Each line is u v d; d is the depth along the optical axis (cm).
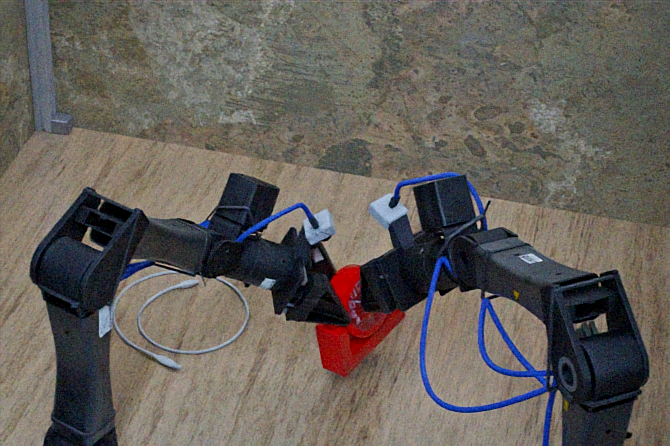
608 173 245.5
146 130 265.9
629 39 231.0
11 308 231.2
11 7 249.1
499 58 238.9
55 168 259.9
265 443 209.4
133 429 211.3
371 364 222.1
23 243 243.7
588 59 234.8
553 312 160.7
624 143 241.5
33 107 266.0
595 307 163.5
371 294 202.9
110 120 266.8
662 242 245.4
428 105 247.3
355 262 240.6
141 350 223.3
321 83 250.5
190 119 261.9
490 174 251.7
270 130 258.7
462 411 173.5
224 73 254.6
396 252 196.3
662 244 244.9
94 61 260.4
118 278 173.7
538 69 238.1
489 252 175.5
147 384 218.4
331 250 243.0
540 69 238.0
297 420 213.0
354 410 214.6
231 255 194.9
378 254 242.3
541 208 252.2
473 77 242.1
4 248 242.6
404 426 212.2
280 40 247.9
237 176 198.0
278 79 252.3
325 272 210.0
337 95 251.0
